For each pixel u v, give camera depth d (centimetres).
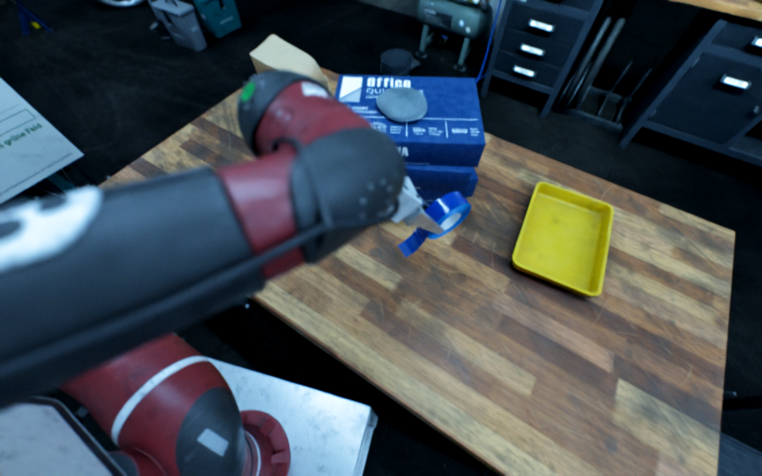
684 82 171.8
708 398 59.1
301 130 22.6
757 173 202.0
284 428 71.7
